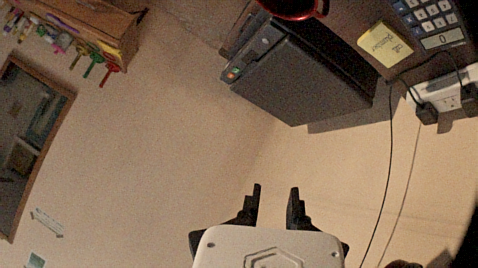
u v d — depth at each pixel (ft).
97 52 3.477
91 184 3.609
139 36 4.003
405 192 1.208
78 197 3.544
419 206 1.037
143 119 3.868
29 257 3.212
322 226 1.855
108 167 3.689
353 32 1.157
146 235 3.665
